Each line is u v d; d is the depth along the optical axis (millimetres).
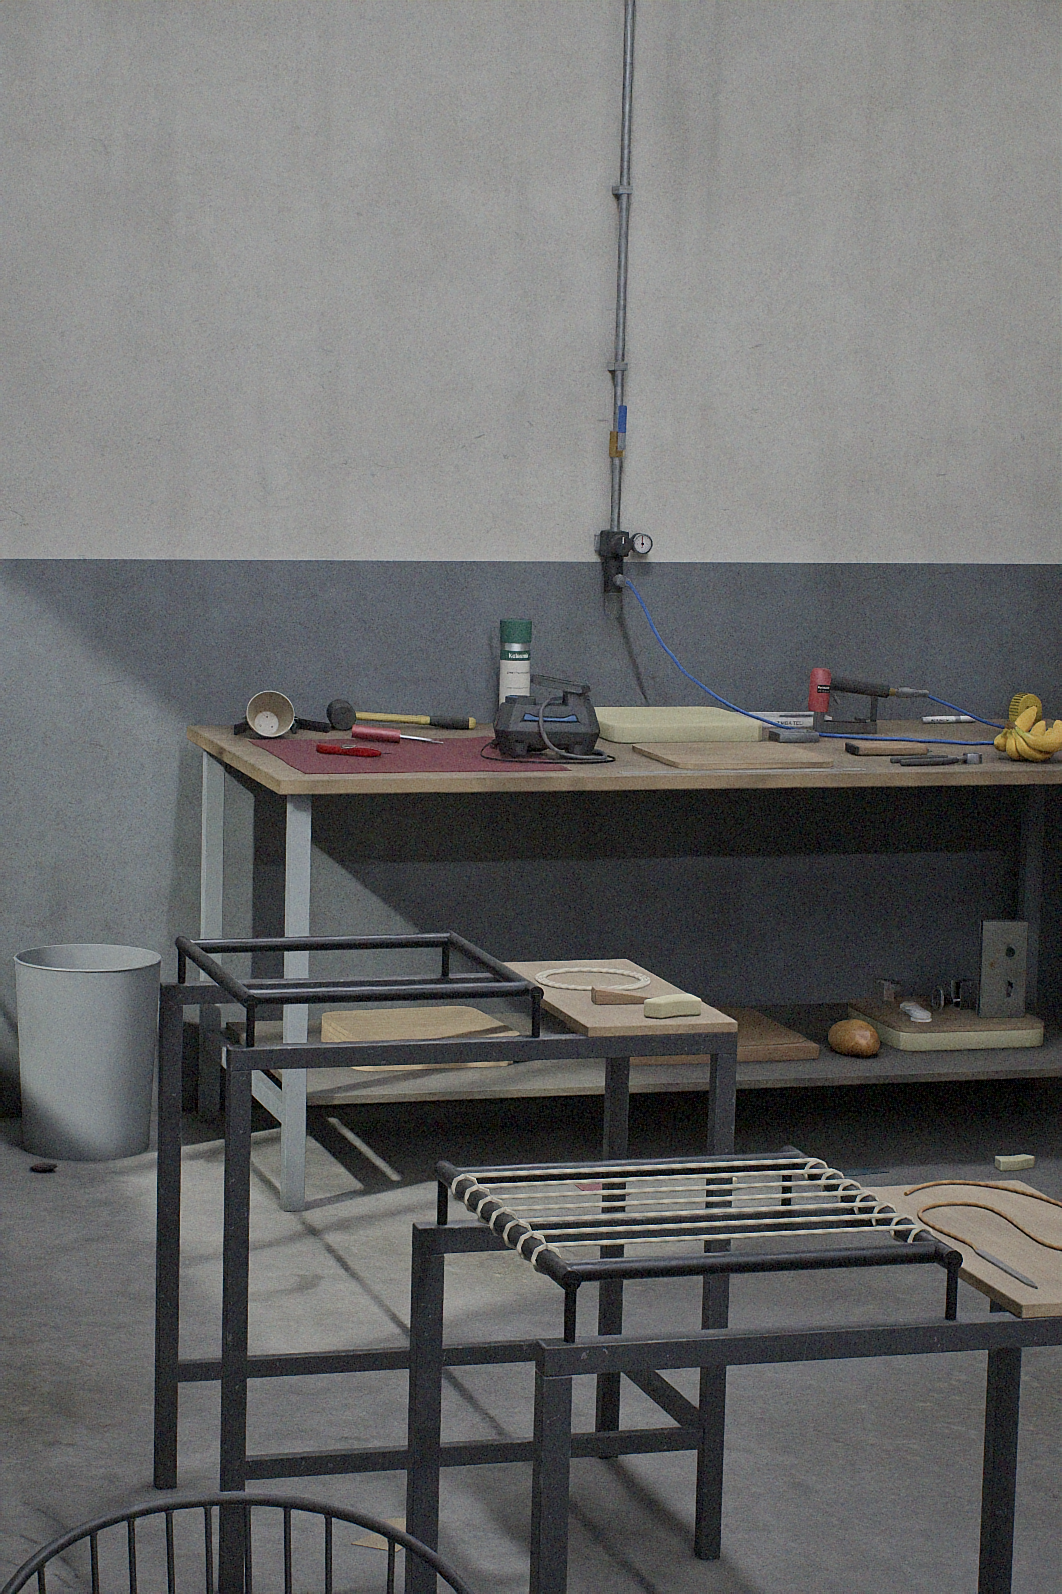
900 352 8291
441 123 7920
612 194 8050
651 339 8119
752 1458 5712
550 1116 8085
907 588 8372
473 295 7990
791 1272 6824
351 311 7918
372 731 7635
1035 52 8289
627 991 5279
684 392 8157
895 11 8181
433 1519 4064
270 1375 5521
